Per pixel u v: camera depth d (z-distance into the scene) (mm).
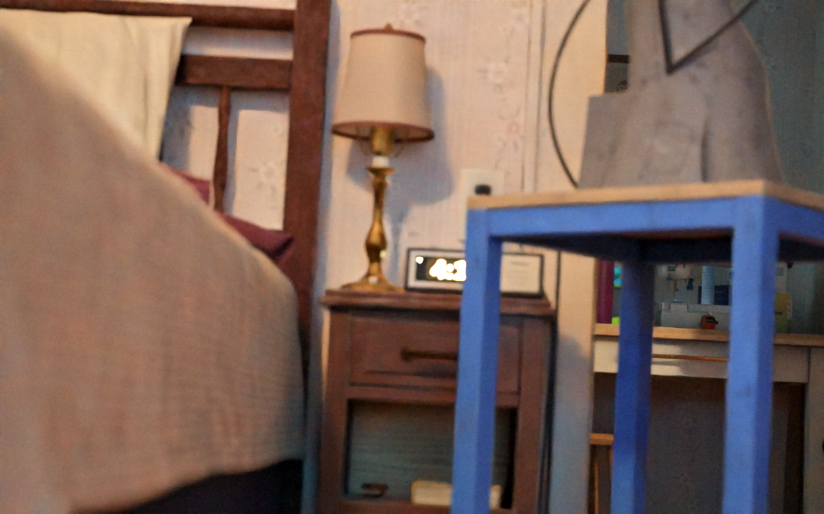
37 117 905
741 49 2094
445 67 2767
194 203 1515
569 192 2046
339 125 2624
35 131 900
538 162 2736
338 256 2745
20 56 881
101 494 1109
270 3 2777
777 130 5475
